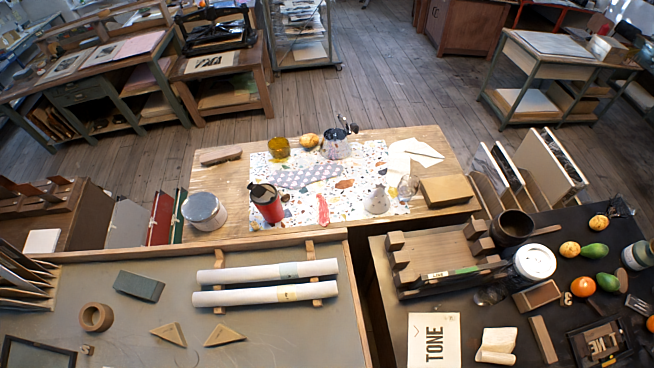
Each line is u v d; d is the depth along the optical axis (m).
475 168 1.520
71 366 0.676
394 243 0.850
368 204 0.996
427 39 3.529
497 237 0.826
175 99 2.269
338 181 1.097
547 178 1.273
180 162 2.352
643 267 0.778
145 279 0.839
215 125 2.601
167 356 0.741
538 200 1.356
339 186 1.084
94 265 0.911
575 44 1.872
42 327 0.760
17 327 0.749
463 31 2.886
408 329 0.786
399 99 2.739
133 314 0.813
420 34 3.623
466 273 0.714
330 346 0.767
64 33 2.397
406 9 4.228
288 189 1.082
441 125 2.518
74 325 0.777
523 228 0.858
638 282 0.798
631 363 0.639
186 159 2.370
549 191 1.275
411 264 0.891
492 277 0.780
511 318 0.782
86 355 0.720
